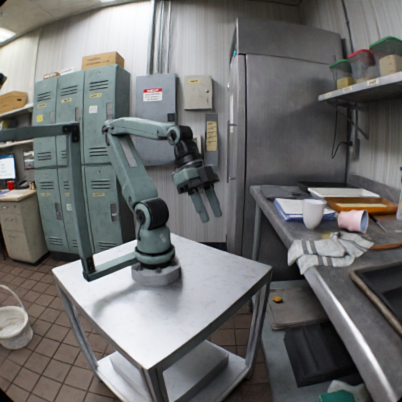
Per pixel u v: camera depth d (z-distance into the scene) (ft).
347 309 1.157
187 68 6.857
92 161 6.290
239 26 4.134
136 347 1.558
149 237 2.379
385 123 3.337
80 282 2.353
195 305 2.128
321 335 2.989
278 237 5.210
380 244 1.945
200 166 1.957
